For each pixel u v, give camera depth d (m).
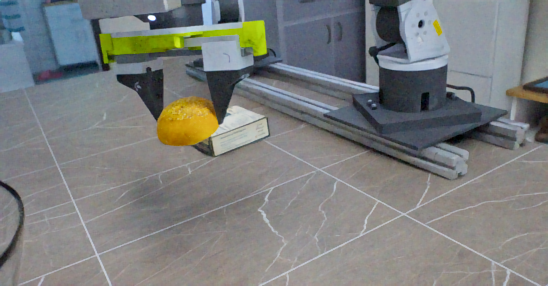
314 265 0.413
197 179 0.604
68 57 5.238
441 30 0.594
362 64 2.794
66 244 0.487
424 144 0.551
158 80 0.494
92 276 0.430
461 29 2.002
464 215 0.464
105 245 0.477
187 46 0.442
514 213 0.459
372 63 2.567
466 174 0.545
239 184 0.579
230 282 0.402
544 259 0.390
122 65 0.474
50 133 0.850
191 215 0.518
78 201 0.578
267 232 0.470
